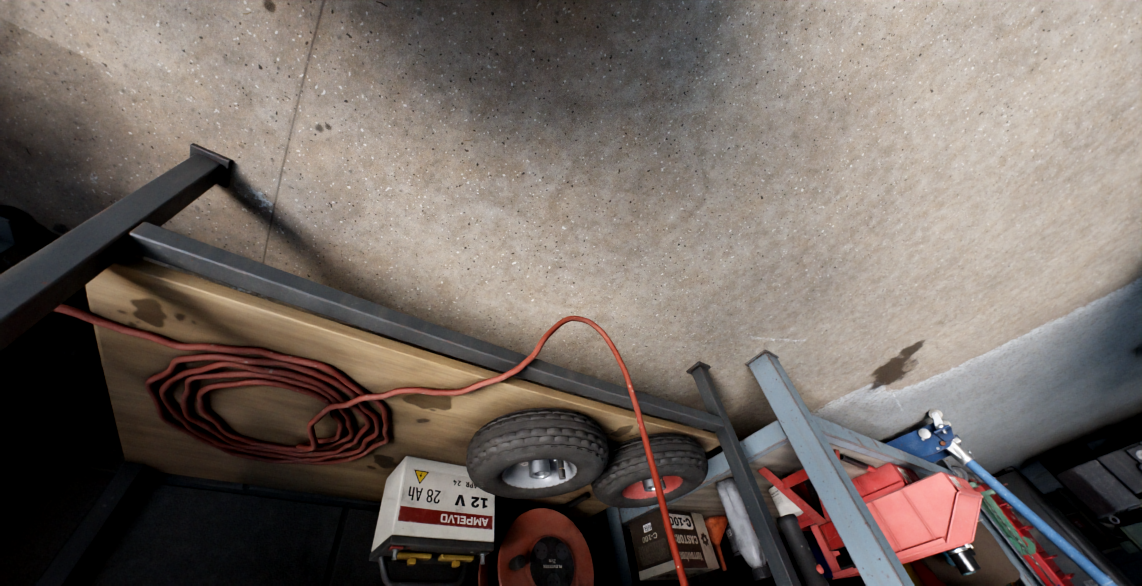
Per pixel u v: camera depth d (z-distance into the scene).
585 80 0.479
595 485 0.763
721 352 0.942
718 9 0.439
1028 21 0.482
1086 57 0.527
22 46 0.363
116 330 0.395
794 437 0.818
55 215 0.490
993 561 1.372
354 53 0.422
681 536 1.047
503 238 0.630
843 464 1.057
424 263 0.643
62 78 0.388
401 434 0.640
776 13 0.448
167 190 0.402
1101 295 1.042
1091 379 1.555
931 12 0.463
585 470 0.647
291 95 0.440
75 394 0.571
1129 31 0.505
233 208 0.526
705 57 0.476
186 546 0.614
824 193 0.649
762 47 0.474
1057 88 0.558
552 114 0.504
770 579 1.473
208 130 0.451
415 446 0.675
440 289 0.686
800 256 0.749
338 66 0.428
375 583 0.747
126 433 0.546
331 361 0.491
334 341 0.466
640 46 0.459
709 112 0.528
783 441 0.848
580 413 0.648
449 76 0.454
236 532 0.667
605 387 0.664
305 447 0.596
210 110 0.436
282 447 0.615
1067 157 0.659
